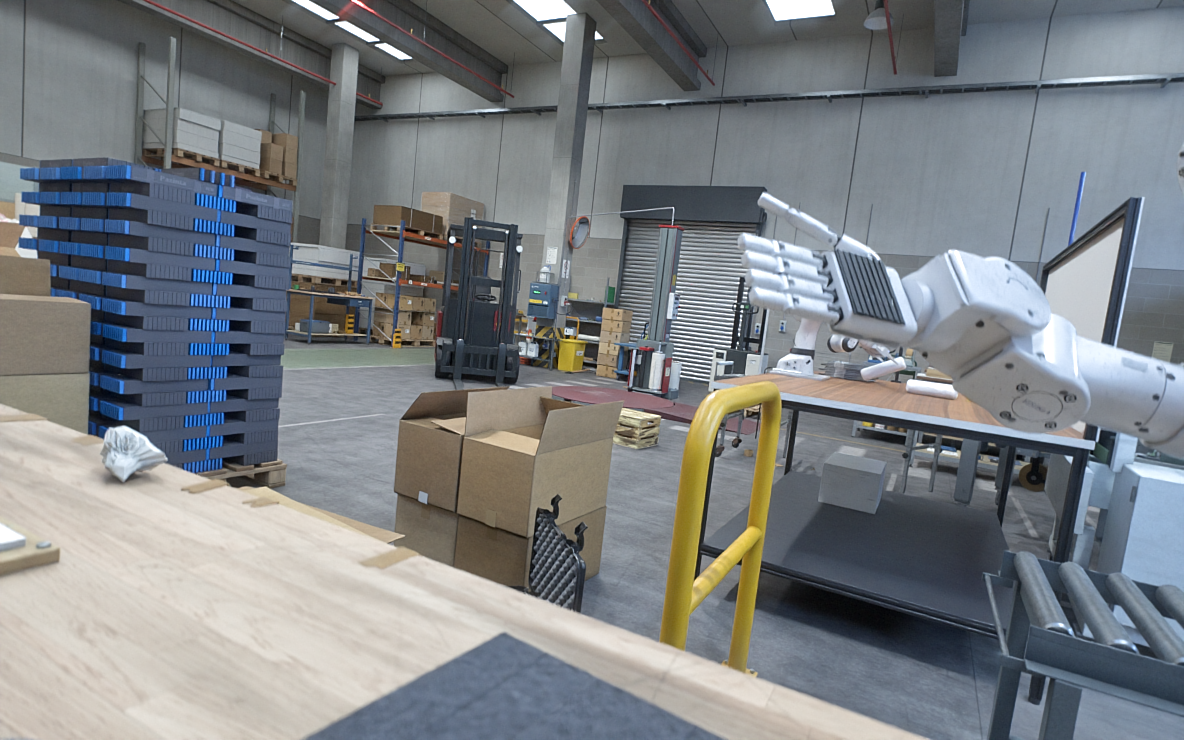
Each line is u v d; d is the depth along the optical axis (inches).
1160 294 361.64
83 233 124.38
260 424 135.20
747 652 83.85
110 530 23.74
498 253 571.19
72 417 112.78
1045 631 44.74
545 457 93.14
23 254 291.52
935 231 412.21
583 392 330.20
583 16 442.14
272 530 25.43
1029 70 386.02
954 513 146.31
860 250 24.63
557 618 20.90
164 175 113.52
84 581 19.86
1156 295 362.47
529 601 21.87
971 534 130.99
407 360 413.13
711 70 475.99
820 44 440.18
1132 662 42.56
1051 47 380.62
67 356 110.85
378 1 437.83
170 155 472.87
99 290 121.56
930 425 90.93
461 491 98.15
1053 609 47.22
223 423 128.79
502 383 339.21
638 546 128.56
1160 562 91.29
